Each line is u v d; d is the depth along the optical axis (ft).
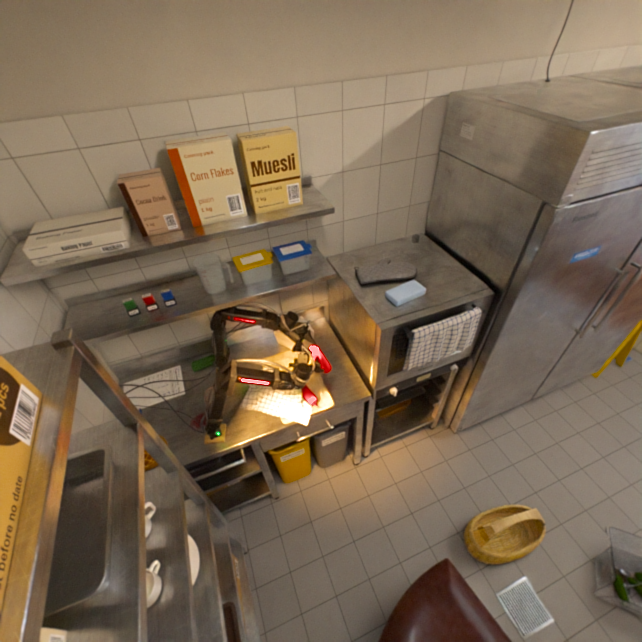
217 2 3.560
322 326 6.927
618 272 5.451
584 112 3.912
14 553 1.484
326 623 5.851
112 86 3.674
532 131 3.980
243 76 4.045
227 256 5.450
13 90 3.420
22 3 3.093
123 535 2.460
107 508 2.394
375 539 6.718
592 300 5.948
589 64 5.661
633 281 5.629
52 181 3.989
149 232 4.150
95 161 4.019
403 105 4.947
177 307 4.873
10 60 3.285
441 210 5.903
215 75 3.941
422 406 8.230
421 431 8.315
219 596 3.899
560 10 4.937
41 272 3.728
